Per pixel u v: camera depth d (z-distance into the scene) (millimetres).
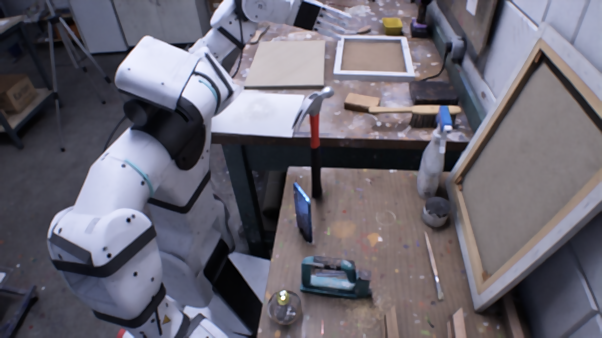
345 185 1039
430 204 899
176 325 583
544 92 660
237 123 1153
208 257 874
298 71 1361
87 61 3793
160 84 497
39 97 2851
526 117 708
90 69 3623
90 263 438
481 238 795
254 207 1421
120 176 501
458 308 743
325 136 1085
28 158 2541
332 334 724
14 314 1499
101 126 2782
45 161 2497
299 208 861
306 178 1070
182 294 874
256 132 1111
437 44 1477
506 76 885
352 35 1636
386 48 1493
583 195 503
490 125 822
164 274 816
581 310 545
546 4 678
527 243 614
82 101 3118
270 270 847
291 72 1359
